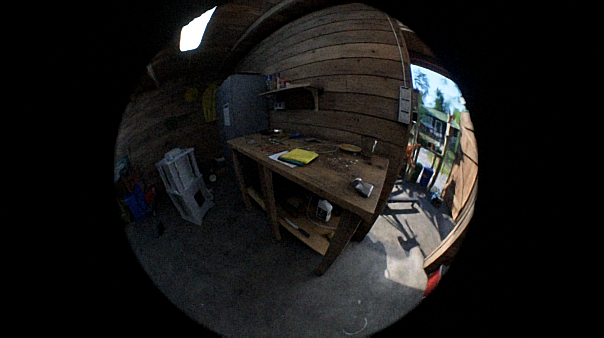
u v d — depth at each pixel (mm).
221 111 1251
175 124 1308
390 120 546
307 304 499
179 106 1284
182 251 695
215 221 1192
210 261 732
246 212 1382
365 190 325
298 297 561
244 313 364
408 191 1591
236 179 1620
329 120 847
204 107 1648
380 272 627
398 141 547
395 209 1291
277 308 461
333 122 831
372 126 641
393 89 436
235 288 565
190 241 850
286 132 1194
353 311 364
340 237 431
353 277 665
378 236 994
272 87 1112
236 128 1112
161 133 1168
